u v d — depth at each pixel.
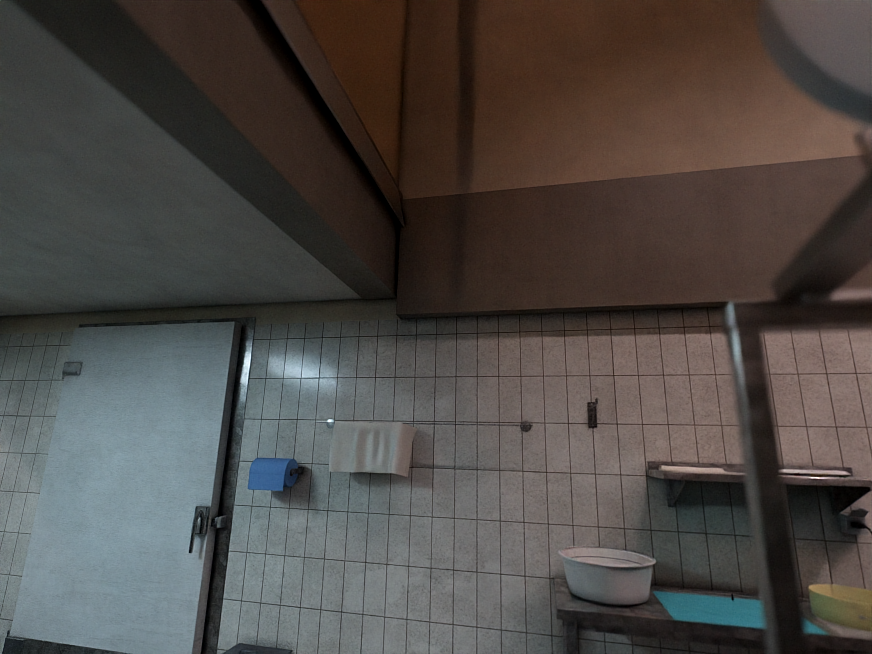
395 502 2.613
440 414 2.674
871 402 2.224
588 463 2.438
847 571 2.093
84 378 3.183
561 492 2.434
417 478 2.617
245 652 2.493
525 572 2.383
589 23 3.067
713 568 2.208
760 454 0.954
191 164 1.580
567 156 2.877
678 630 1.766
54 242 2.237
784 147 2.597
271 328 3.058
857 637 1.648
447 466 2.596
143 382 3.065
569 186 2.721
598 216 2.639
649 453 2.385
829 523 2.149
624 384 2.490
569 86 2.989
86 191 1.770
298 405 2.885
